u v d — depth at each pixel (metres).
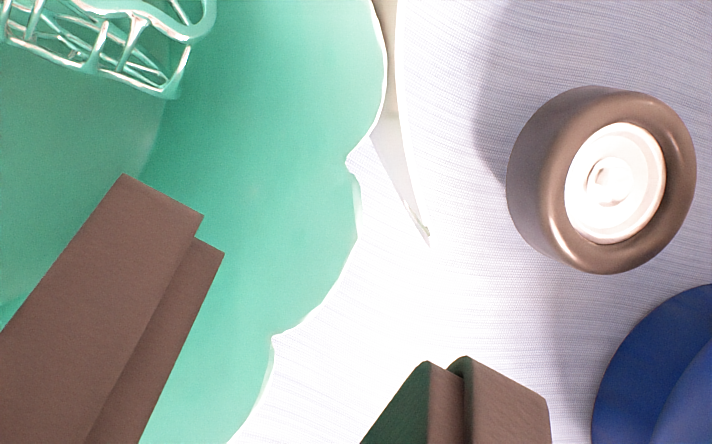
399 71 0.200
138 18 0.238
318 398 0.354
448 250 0.362
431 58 0.342
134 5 0.238
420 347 0.366
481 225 0.364
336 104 0.219
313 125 0.228
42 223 0.305
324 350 0.351
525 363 0.385
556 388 0.393
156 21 0.240
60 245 0.309
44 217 0.305
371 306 0.355
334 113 0.220
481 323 0.374
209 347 0.232
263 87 0.251
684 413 0.324
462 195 0.359
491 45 0.350
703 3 0.379
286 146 0.239
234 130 0.266
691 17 0.379
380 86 0.203
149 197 0.056
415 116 0.345
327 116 0.222
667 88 0.382
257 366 0.215
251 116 0.257
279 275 0.226
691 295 0.398
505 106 0.357
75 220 0.309
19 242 0.304
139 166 0.312
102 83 0.302
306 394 0.352
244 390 0.213
